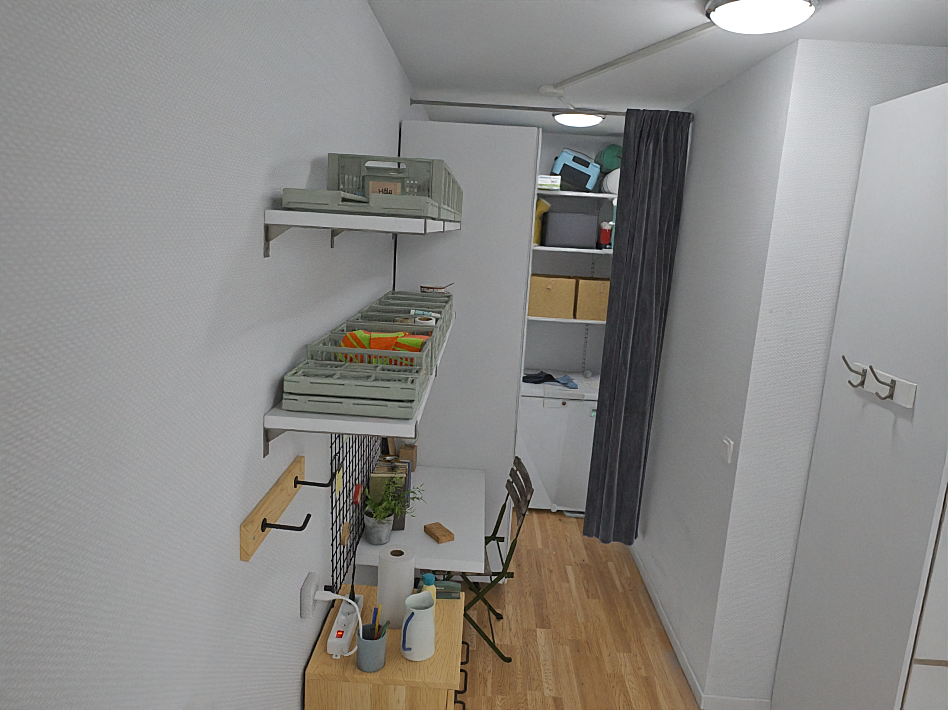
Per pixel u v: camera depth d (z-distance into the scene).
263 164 1.209
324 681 1.740
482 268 3.023
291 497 1.478
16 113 0.574
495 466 3.200
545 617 3.178
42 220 0.617
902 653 1.850
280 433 1.318
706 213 2.960
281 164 1.313
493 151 2.925
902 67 2.169
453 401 3.144
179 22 0.857
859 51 2.163
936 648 1.906
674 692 2.709
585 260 4.742
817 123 2.208
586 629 3.102
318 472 1.804
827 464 2.302
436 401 3.146
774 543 2.492
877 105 2.141
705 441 2.786
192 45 0.897
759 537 2.489
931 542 1.775
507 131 2.907
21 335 0.599
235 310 1.117
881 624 1.950
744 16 1.803
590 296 4.406
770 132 2.334
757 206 2.405
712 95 2.981
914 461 1.851
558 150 4.605
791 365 2.363
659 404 3.516
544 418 4.209
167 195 0.854
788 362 2.362
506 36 2.339
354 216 1.222
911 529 1.846
